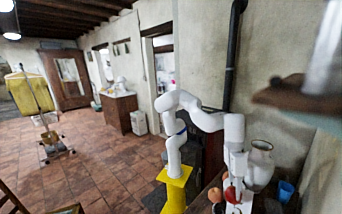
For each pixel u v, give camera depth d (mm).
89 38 4148
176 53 1906
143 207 1545
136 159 2334
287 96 239
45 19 2984
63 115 4595
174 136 971
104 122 3909
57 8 2428
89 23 3187
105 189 1787
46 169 2176
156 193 1702
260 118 1404
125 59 3052
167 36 2666
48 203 1628
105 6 2436
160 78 5656
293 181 1360
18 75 2201
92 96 5390
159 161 2267
